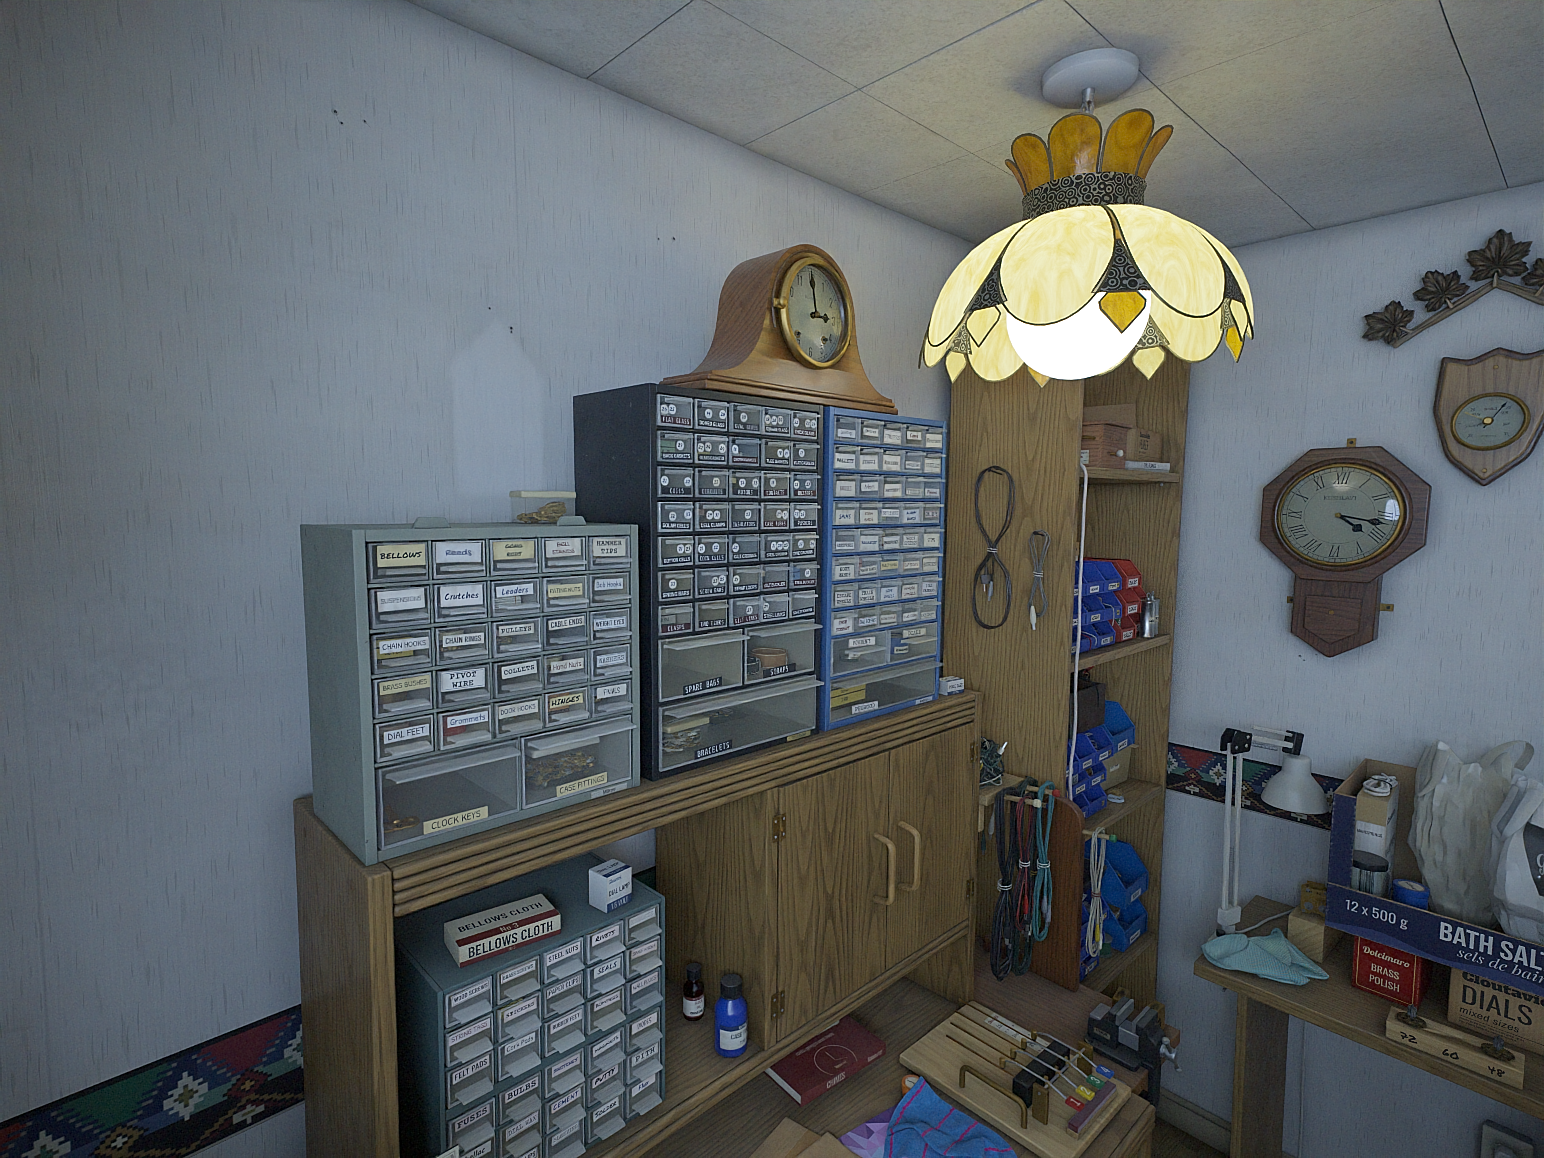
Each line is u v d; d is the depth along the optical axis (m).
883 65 1.115
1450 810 1.568
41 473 0.793
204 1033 0.925
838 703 1.288
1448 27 1.033
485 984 0.863
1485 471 1.593
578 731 0.984
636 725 0.971
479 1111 0.869
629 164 1.218
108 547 0.831
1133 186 1.083
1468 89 1.198
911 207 1.638
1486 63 1.124
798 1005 1.185
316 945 0.894
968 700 1.449
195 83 0.854
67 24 0.786
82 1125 0.858
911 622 1.358
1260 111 1.245
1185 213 1.680
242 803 0.930
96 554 0.825
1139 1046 1.409
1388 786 1.631
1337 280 1.771
